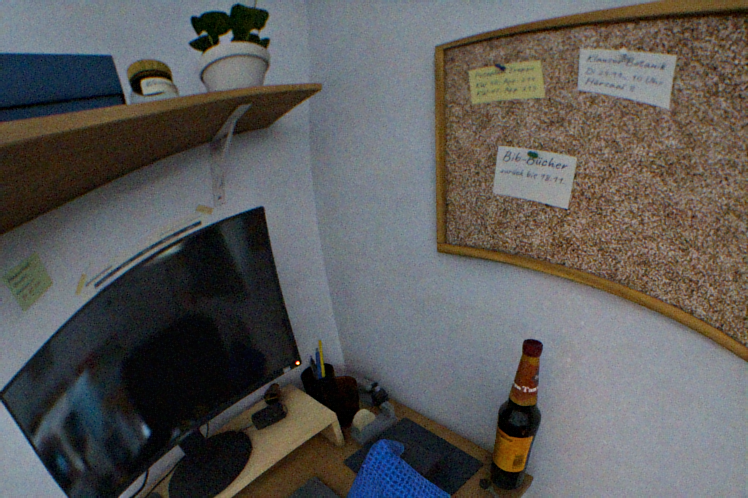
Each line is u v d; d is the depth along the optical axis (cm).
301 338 68.3
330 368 68.5
